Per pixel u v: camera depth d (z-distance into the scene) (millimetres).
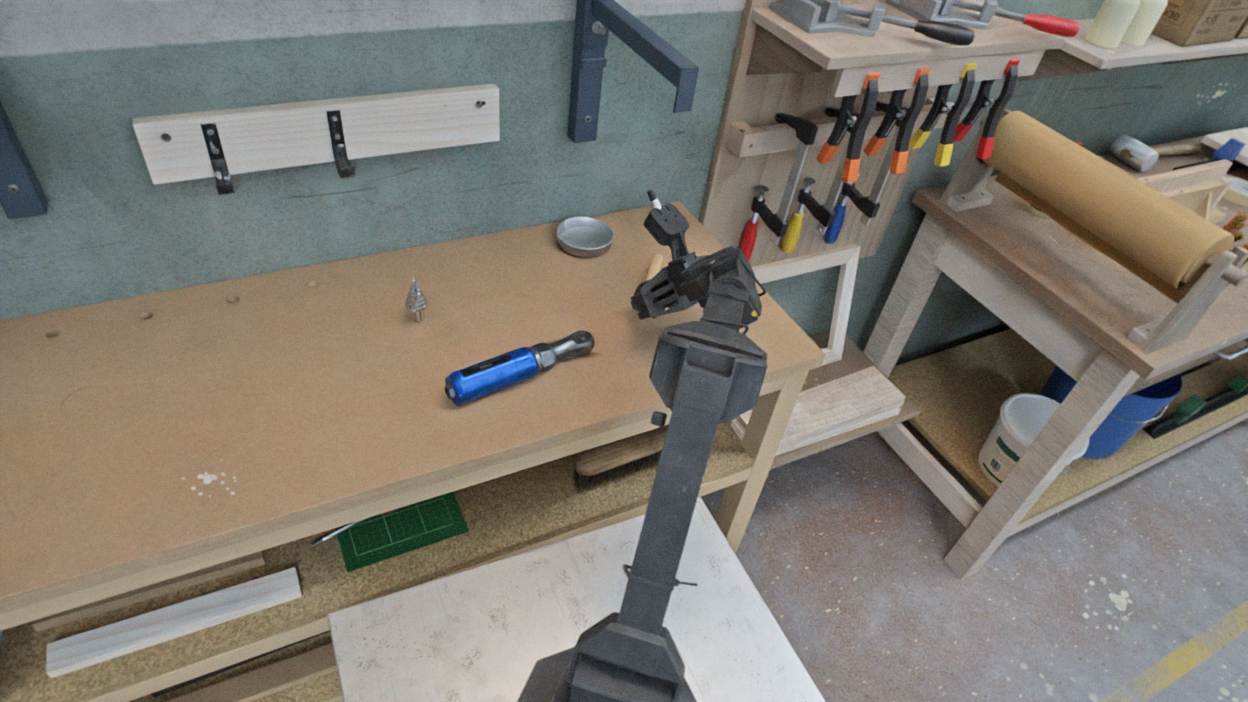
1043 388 2009
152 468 833
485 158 1145
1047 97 1697
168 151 911
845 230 1654
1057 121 1780
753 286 911
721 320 766
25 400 880
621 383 1018
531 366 976
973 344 2239
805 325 1870
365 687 770
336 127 985
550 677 792
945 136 1248
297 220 1072
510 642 824
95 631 914
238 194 1008
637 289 1064
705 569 920
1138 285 1472
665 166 1319
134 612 952
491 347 1040
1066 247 1548
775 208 1499
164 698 1103
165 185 956
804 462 2096
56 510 781
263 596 973
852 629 1736
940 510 2026
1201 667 1764
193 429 879
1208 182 1667
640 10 1097
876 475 2091
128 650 910
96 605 934
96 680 887
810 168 1467
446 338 1043
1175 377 1854
